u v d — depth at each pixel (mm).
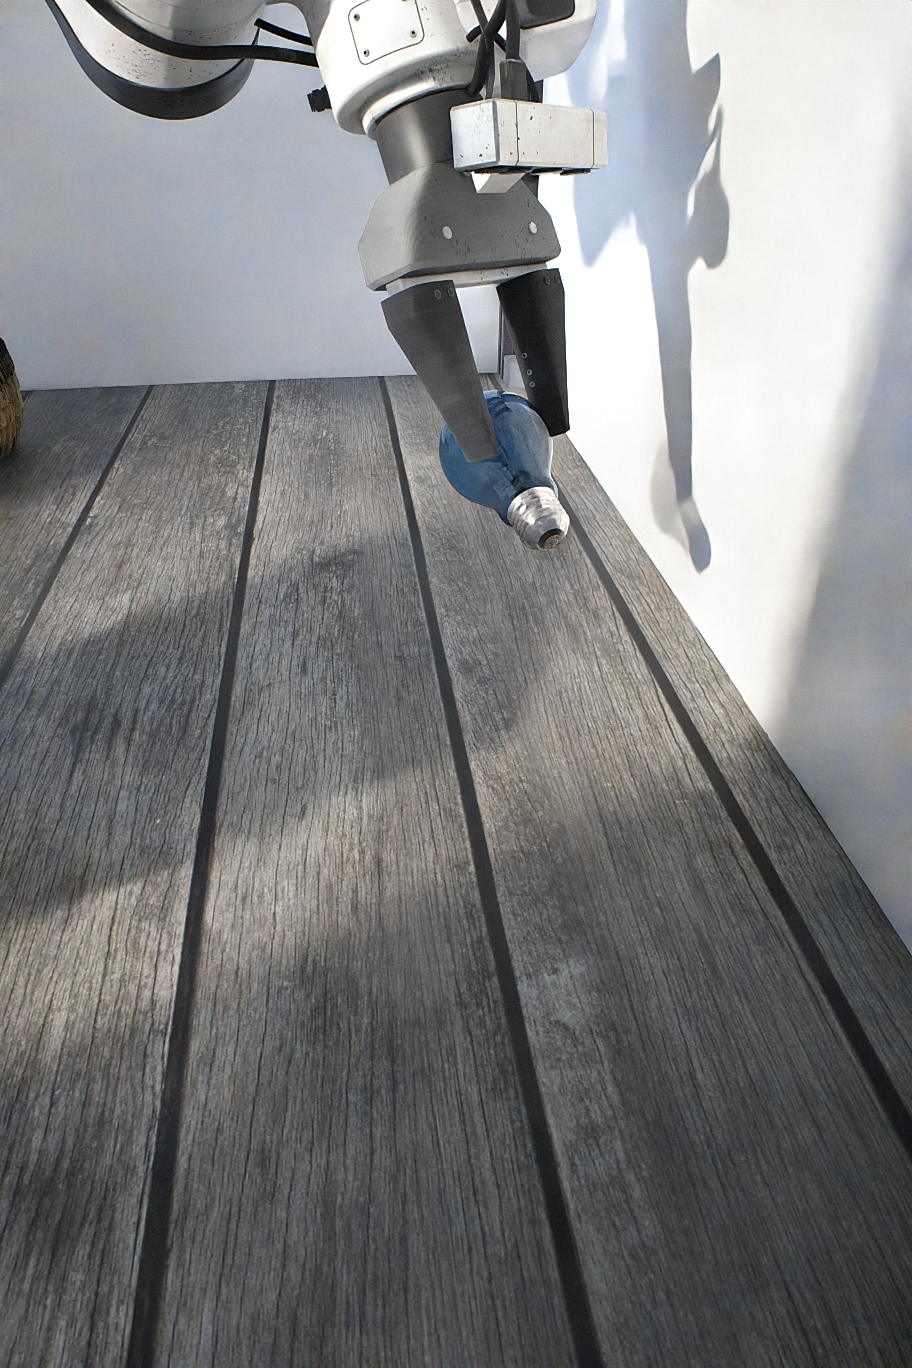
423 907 368
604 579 600
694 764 443
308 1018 324
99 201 853
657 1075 306
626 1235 263
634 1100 299
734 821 410
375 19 384
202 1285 250
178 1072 306
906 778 344
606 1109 296
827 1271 253
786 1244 260
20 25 765
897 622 344
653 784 431
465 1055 313
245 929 358
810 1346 237
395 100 405
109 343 929
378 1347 238
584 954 349
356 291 931
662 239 557
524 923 361
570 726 468
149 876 380
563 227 789
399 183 414
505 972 342
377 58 390
